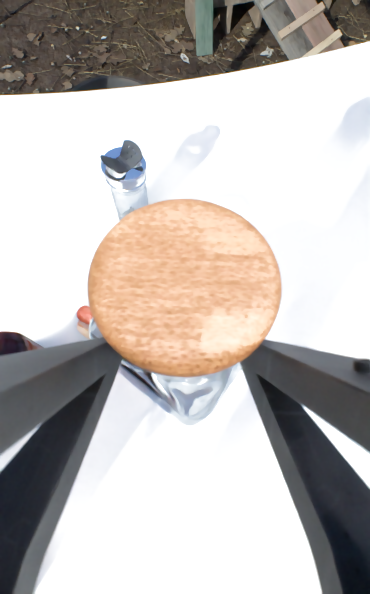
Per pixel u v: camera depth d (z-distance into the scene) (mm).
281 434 88
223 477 359
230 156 559
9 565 66
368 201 528
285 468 87
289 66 652
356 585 68
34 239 473
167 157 551
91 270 97
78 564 329
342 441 380
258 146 570
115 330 89
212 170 544
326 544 71
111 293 92
